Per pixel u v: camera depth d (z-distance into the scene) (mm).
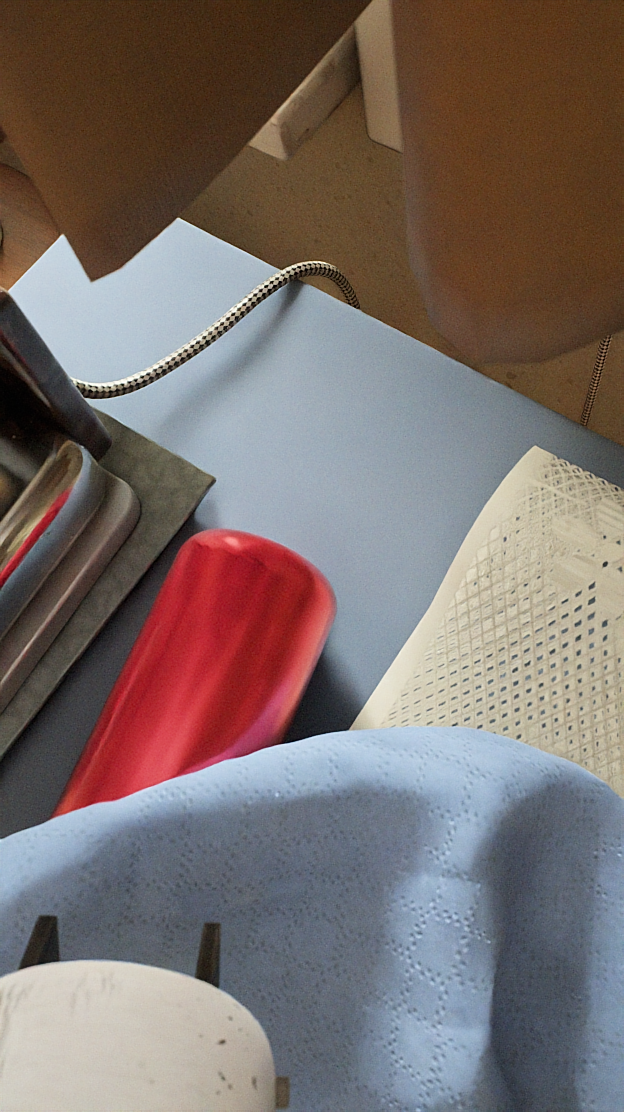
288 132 417
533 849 270
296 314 387
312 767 257
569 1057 261
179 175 184
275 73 192
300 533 345
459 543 334
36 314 407
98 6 147
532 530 323
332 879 263
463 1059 235
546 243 136
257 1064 173
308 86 414
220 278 400
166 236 415
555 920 275
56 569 328
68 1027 163
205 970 197
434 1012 242
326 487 351
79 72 152
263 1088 171
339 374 371
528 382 638
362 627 327
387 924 260
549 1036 264
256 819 247
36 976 176
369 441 357
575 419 639
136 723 262
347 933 266
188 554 288
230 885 247
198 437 369
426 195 139
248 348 383
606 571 290
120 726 264
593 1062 259
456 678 313
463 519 338
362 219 602
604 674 288
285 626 277
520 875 267
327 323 382
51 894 227
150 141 173
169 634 273
